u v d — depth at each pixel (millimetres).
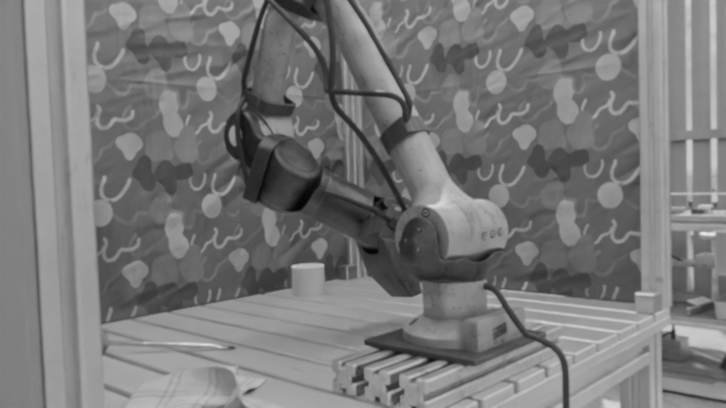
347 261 1353
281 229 1224
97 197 969
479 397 607
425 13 1226
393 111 703
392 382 592
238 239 1153
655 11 929
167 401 586
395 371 595
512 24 1110
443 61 1205
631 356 912
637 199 990
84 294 333
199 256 1096
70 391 335
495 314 651
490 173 1154
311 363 735
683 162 3613
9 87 311
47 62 319
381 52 694
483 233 665
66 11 325
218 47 1120
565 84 1054
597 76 1019
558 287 1081
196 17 1088
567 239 1066
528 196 1108
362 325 914
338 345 812
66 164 331
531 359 691
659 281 946
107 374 718
